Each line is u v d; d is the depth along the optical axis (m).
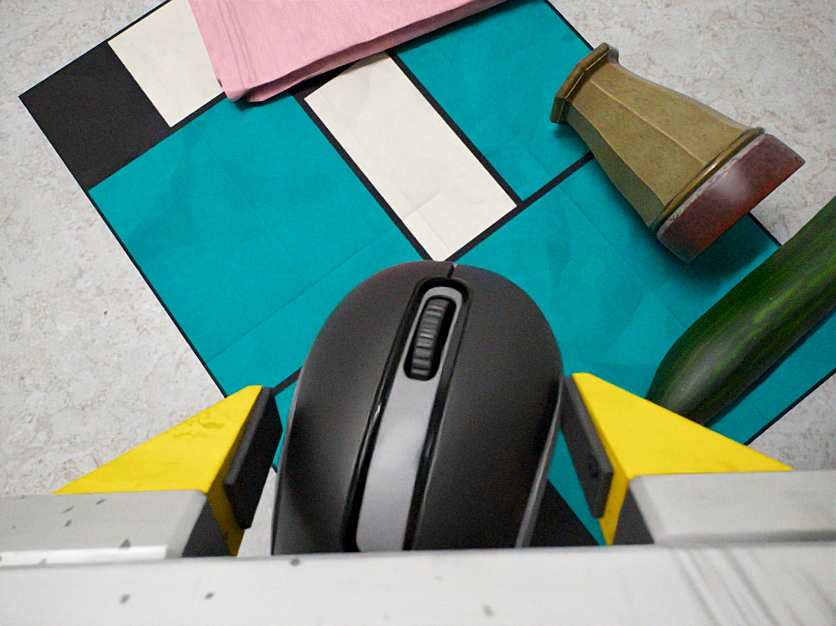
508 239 0.274
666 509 0.063
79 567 0.050
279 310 0.271
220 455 0.080
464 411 0.085
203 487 0.073
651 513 0.064
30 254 0.281
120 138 0.292
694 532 0.060
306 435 0.090
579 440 0.087
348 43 0.280
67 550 0.062
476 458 0.083
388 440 0.085
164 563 0.051
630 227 0.273
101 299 0.275
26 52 0.304
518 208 0.277
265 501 0.254
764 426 0.253
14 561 0.062
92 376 0.268
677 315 0.264
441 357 0.099
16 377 0.269
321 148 0.287
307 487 0.086
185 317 0.272
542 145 0.283
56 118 0.295
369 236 0.277
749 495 0.064
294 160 0.286
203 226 0.281
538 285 0.269
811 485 0.065
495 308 0.099
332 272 0.274
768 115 0.282
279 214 0.280
